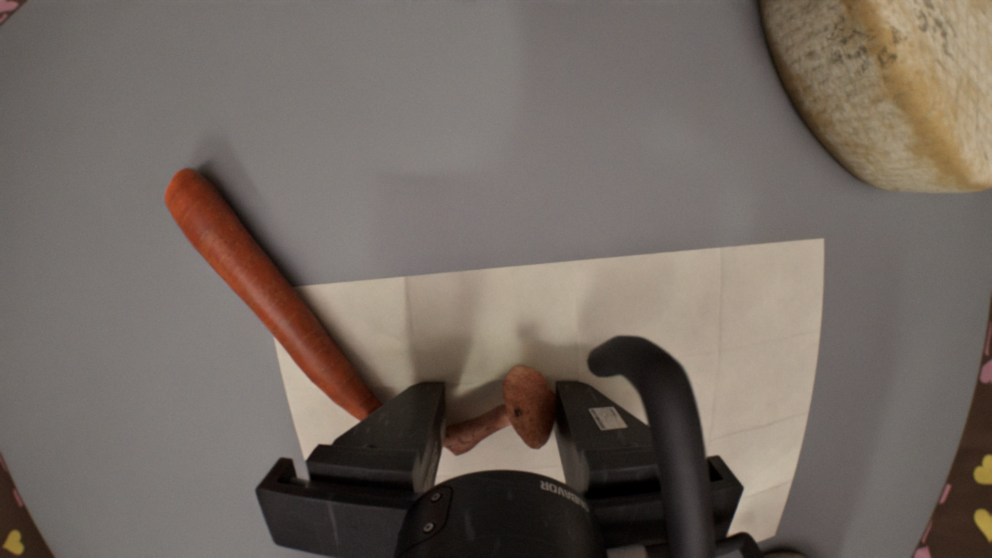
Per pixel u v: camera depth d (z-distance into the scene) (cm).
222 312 20.8
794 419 20.7
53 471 24.6
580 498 10.4
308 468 12.1
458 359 20.6
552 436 21.1
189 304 20.9
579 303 20.1
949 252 18.7
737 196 19.1
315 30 18.6
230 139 19.5
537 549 7.7
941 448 21.1
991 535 14.3
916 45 8.4
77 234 20.6
